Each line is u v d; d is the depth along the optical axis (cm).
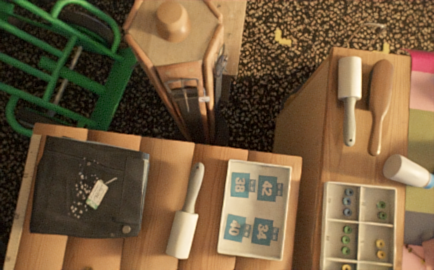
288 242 83.1
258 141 177.5
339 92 85.7
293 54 184.6
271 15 187.6
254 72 182.8
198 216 83.7
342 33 186.7
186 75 61.5
